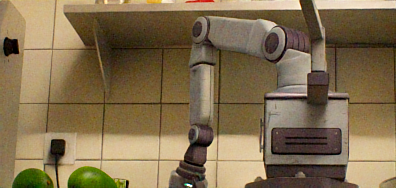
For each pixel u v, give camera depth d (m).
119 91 2.736
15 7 2.676
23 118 2.747
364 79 2.666
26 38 2.808
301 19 2.527
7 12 2.607
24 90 2.768
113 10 2.518
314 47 1.914
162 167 2.666
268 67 2.705
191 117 2.401
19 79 2.711
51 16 2.817
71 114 2.734
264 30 2.221
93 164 2.690
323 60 1.906
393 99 2.643
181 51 2.746
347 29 2.584
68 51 2.784
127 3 2.520
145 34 2.670
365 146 2.619
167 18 2.551
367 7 2.444
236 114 2.681
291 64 2.094
